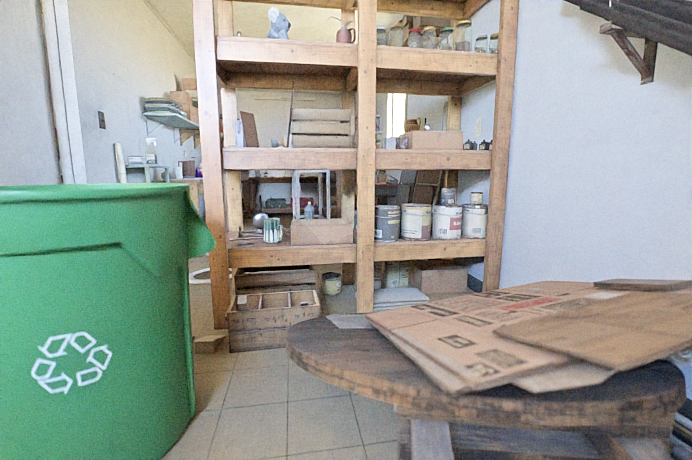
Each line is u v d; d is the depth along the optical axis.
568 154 1.428
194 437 0.981
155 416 0.867
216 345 1.483
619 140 1.197
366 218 1.715
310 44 1.568
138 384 0.816
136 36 2.762
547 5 1.509
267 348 1.486
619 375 0.742
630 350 0.528
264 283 1.819
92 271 0.708
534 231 1.650
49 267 0.659
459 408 0.600
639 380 0.708
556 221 1.507
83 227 0.674
